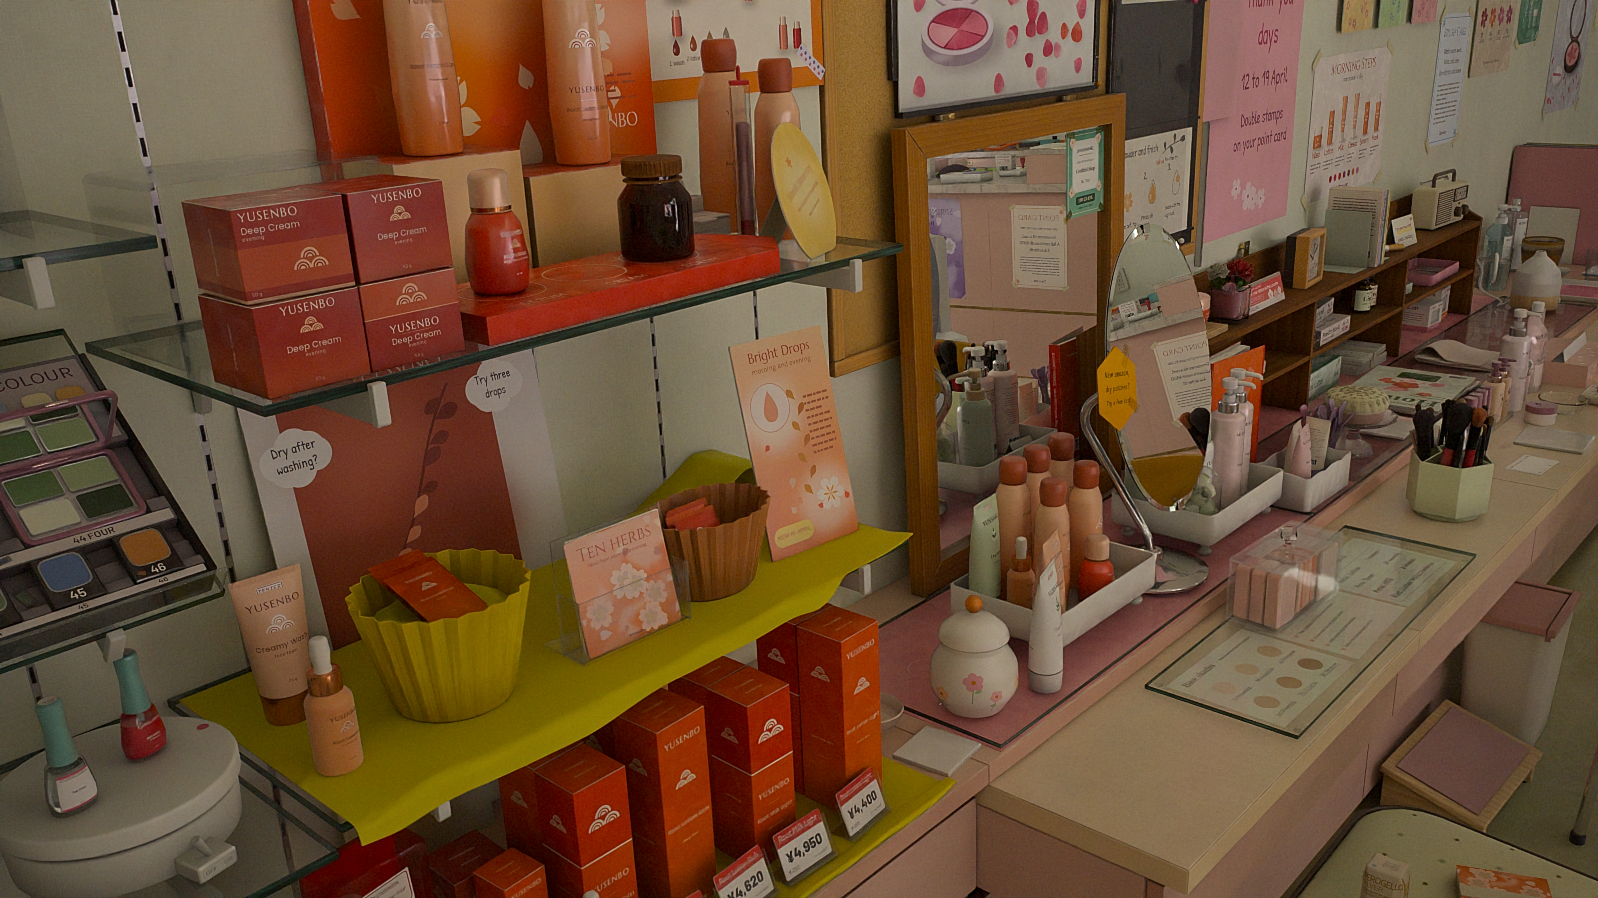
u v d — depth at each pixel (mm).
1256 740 1458
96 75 953
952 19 1656
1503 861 1687
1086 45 1896
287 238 809
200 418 1057
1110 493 2115
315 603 1131
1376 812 1806
